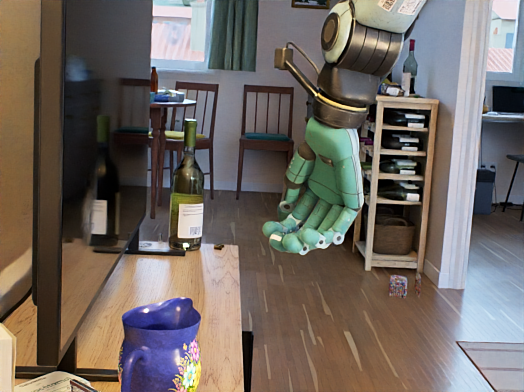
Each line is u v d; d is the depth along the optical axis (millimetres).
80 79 970
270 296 3435
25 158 1538
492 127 6424
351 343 2888
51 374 999
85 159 1031
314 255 4260
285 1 6197
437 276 3757
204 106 6296
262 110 6321
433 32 4089
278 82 6292
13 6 1403
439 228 3795
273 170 6399
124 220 1466
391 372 2625
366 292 3584
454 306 3440
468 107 3613
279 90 6265
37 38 1587
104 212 1216
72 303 989
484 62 3577
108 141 1222
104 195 1208
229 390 1038
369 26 849
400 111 4212
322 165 955
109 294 1438
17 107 1462
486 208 5885
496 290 3746
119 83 1312
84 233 1050
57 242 899
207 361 1137
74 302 1002
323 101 902
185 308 994
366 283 3741
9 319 1270
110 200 1274
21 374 1036
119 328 1257
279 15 6212
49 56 867
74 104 940
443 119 3818
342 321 3141
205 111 5853
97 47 1081
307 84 934
